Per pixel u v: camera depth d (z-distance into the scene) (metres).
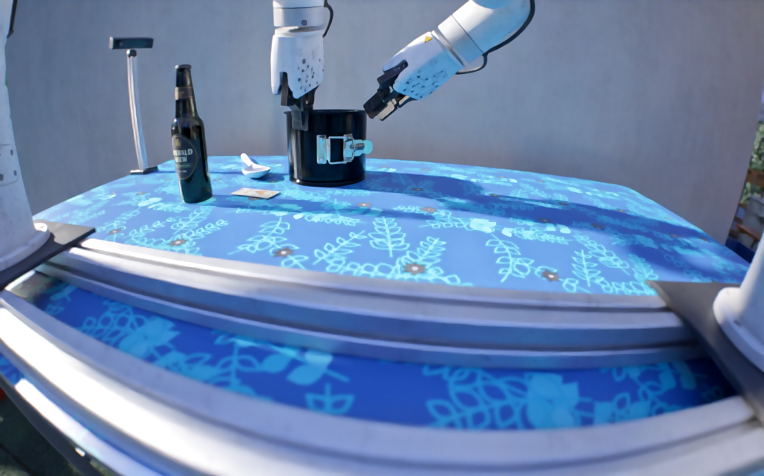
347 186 0.572
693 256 0.325
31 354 0.110
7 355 0.126
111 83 1.005
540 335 0.167
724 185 0.748
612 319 0.163
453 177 0.664
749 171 2.202
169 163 0.836
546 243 0.362
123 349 0.179
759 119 2.312
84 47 0.942
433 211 0.458
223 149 1.059
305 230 0.384
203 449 0.093
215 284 0.198
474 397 0.165
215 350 0.193
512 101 0.841
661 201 0.851
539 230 0.401
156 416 0.102
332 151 0.540
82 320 0.198
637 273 0.289
